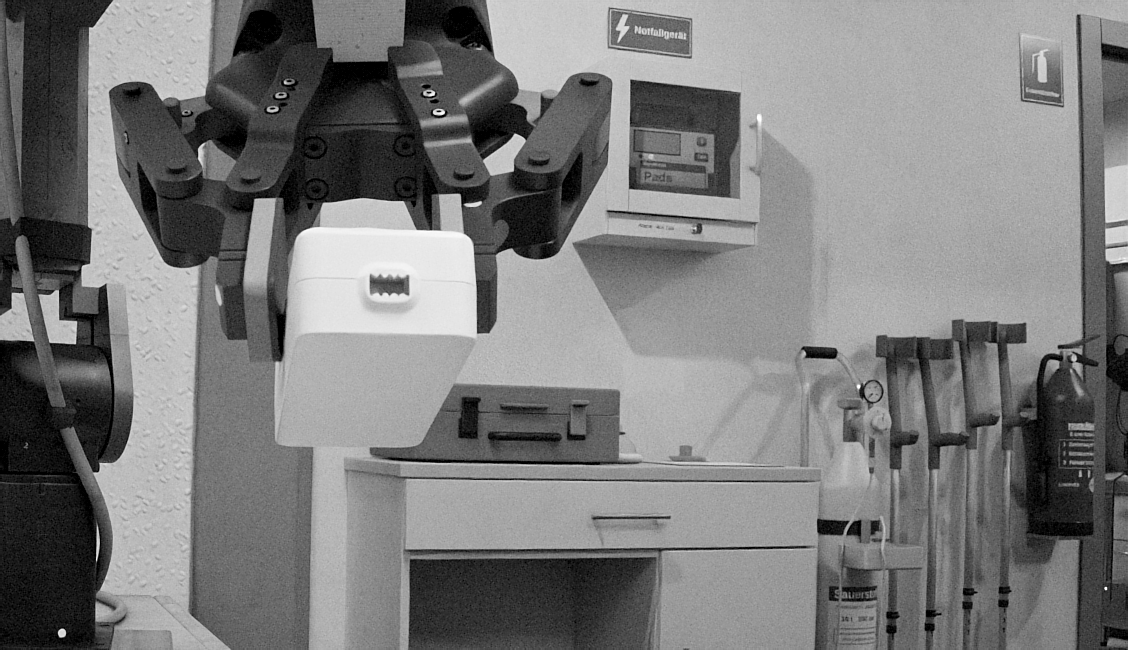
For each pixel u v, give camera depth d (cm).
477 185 35.8
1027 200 404.3
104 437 74.7
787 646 319.5
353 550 326.8
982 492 394.5
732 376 369.2
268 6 41.8
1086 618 404.4
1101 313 410.5
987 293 397.9
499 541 297.6
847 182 383.6
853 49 386.3
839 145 383.2
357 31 40.1
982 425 377.5
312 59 39.5
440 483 293.8
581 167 38.8
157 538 109.9
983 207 398.7
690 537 312.4
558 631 348.8
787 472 321.7
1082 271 410.2
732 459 368.2
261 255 33.1
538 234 37.3
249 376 111.7
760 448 371.1
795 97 379.3
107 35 110.1
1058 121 409.7
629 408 359.0
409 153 38.7
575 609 350.6
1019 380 400.5
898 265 388.0
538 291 352.1
